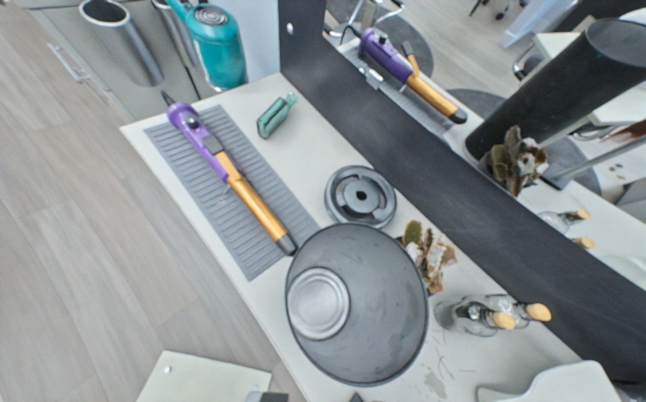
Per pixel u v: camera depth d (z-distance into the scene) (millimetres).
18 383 912
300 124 477
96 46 603
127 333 990
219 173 361
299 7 392
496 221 330
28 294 1012
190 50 665
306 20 394
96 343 969
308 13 384
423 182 385
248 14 560
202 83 812
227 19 431
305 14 390
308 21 392
